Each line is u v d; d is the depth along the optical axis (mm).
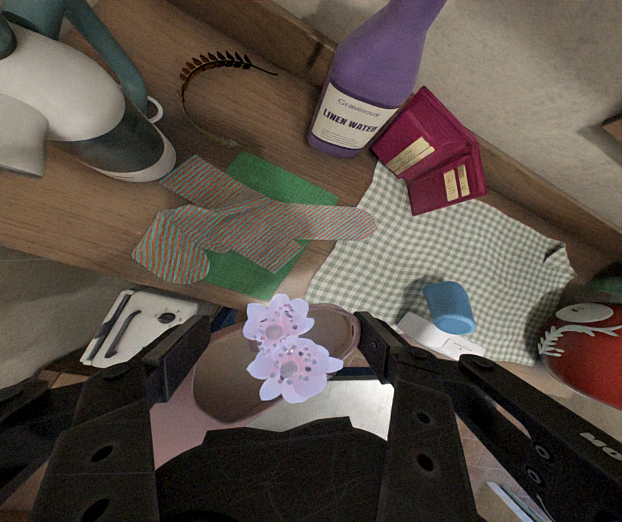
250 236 295
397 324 363
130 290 612
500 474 1643
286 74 321
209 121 295
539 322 467
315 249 336
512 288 443
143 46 274
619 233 425
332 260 341
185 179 285
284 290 325
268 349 84
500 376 59
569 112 267
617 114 252
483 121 318
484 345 427
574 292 497
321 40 263
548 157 340
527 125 301
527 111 283
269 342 88
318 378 83
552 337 398
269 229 308
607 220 413
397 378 52
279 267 317
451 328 281
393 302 372
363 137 282
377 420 393
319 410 364
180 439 78
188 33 287
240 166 305
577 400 1448
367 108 227
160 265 278
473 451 1571
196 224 288
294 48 282
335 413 372
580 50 211
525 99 270
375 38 165
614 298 531
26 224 247
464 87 281
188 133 289
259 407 99
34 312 472
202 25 291
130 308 602
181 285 289
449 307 287
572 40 206
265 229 305
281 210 317
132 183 273
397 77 190
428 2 138
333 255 341
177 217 283
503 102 282
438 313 288
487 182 411
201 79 292
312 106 332
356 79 195
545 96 259
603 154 305
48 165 252
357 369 423
